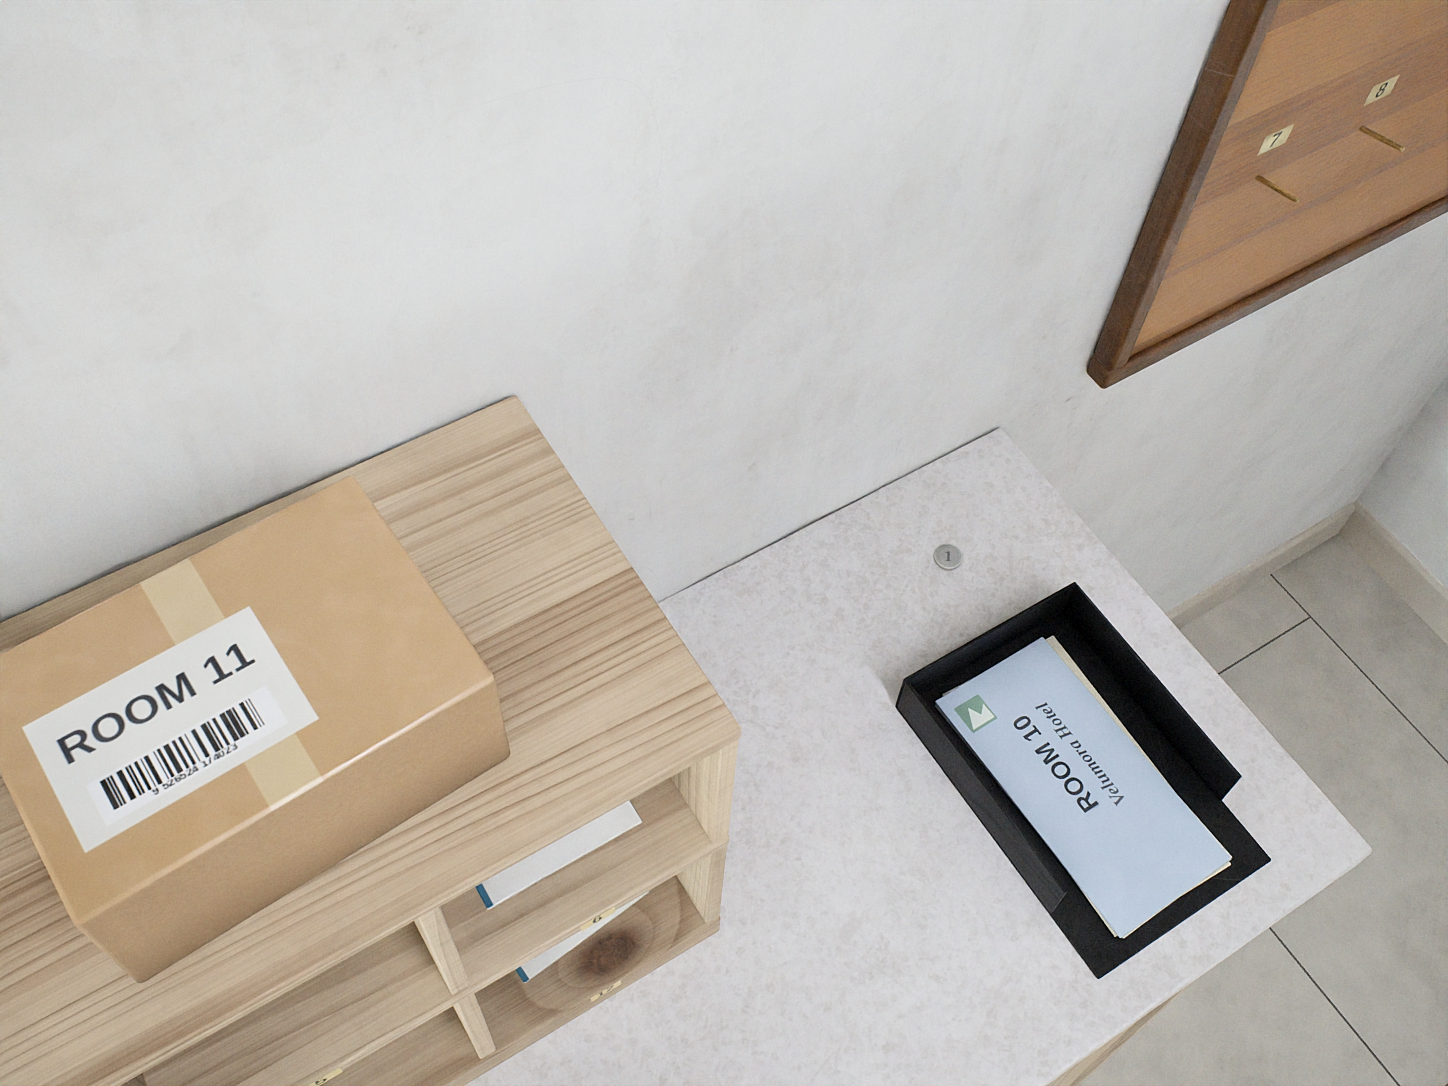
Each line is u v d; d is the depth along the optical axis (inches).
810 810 43.09
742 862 42.11
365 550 27.56
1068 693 45.13
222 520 32.10
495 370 33.44
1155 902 41.54
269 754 25.19
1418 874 79.97
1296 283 53.84
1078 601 45.77
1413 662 87.38
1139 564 74.35
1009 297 44.68
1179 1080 73.35
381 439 33.04
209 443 30.04
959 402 48.31
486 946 33.16
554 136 28.91
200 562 27.25
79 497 29.14
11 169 22.92
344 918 27.21
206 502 31.36
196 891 25.05
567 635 30.73
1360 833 81.15
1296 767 44.55
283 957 26.76
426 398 32.83
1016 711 44.70
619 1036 39.27
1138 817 42.95
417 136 26.97
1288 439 72.33
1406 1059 74.42
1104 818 42.89
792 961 40.59
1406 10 43.01
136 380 27.65
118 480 29.39
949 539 48.62
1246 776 44.31
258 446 30.94
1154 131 41.95
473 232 29.68
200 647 26.27
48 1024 25.93
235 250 26.62
